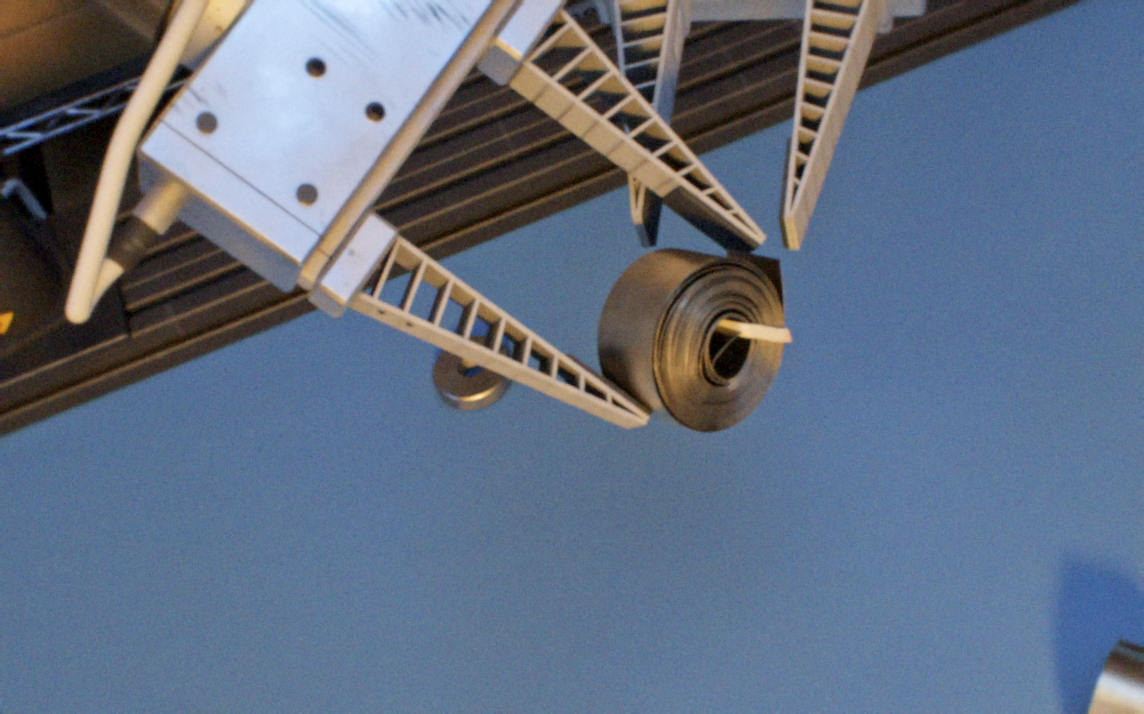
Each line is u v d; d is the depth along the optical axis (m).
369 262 0.459
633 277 0.483
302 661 0.832
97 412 0.962
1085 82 0.961
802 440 0.851
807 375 0.875
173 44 0.438
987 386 0.848
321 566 0.864
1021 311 0.872
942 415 0.843
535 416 0.896
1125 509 0.790
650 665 0.791
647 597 0.814
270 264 0.464
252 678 0.832
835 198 0.947
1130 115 0.939
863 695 0.760
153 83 0.438
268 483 0.905
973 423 0.836
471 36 0.464
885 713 0.752
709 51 0.984
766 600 0.799
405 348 0.944
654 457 0.863
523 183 0.954
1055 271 0.883
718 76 0.976
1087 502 0.796
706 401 0.483
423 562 0.853
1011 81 0.974
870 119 0.978
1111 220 0.897
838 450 0.843
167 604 0.870
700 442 0.863
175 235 0.982
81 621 0.874
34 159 2.449
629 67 0.541
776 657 0.780
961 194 0.929
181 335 0.962
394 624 0.834
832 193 0.949
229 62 0.443
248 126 0.443
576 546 0.840
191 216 0.470
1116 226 0.893
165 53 0.438
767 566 0.811
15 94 1.690
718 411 0.487
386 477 0.891
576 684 0.793
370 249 0.459
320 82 0.449
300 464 0.908
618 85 0.493
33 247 0.932
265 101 0.445
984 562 0.788
